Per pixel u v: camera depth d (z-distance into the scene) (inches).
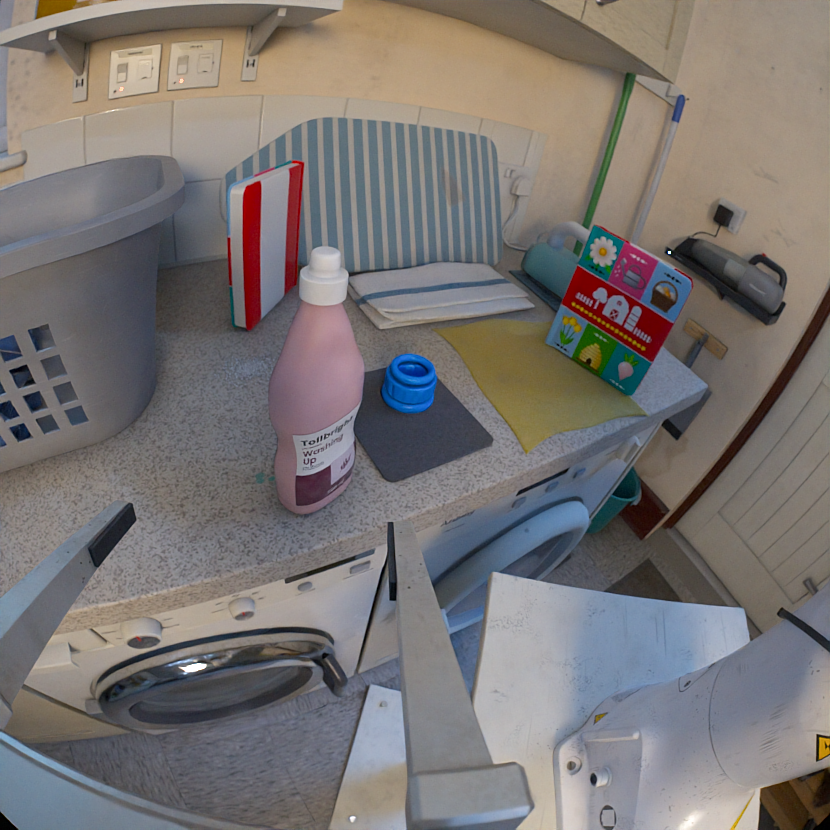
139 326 13.09
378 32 21.86
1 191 11.54
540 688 11.72
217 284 25.11
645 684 11.16
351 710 36.78
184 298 23.32
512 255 38.06
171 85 17.96
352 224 27.34
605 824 7.04
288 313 23.71
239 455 15.65
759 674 5.65
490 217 32.52
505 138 32.46
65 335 10.25
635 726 8.14
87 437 13.66
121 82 15.93
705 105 35.36
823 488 38.70
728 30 26.91
